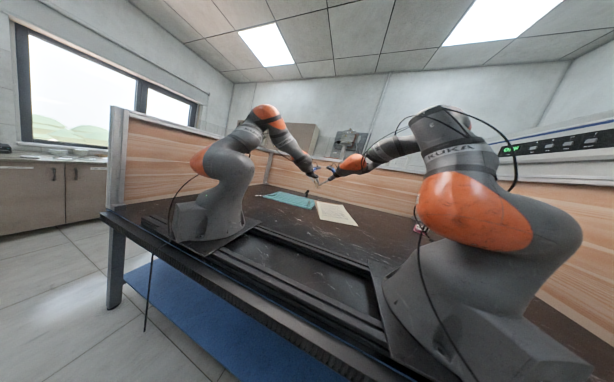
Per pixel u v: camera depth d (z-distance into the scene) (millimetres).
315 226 789
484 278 252
